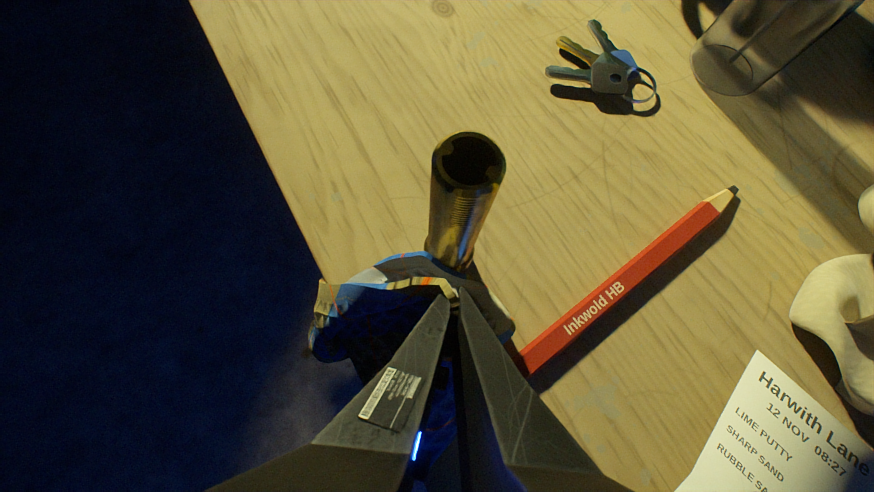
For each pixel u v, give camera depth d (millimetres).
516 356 180
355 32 241
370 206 205
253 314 956
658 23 256
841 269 202
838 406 184
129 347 918
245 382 906
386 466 55
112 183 1045
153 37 1204
